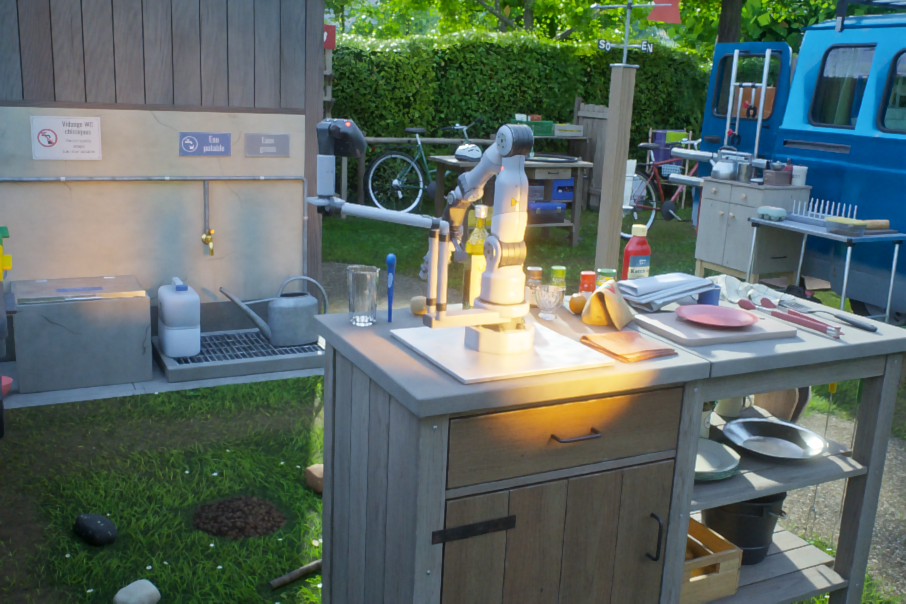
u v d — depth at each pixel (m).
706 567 2.314
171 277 4.561
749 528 2.405
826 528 3.050
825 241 5.661
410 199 10.439
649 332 2.147
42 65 4.078
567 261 7.521
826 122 5.914
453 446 1.720
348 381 2.042
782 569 2.440
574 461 1.867
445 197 9.662
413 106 10.023
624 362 1.894
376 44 10.008
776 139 5.990
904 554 2.896
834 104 5.813
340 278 6.477
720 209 5.699
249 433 3.617
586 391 1.796
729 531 2.425
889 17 5.369
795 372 2.115
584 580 1.959
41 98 4.107
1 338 1.989
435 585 1.776
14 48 4.012
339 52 9.608
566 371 1.820
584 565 1.949
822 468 2.299
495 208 1.845
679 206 11.366
